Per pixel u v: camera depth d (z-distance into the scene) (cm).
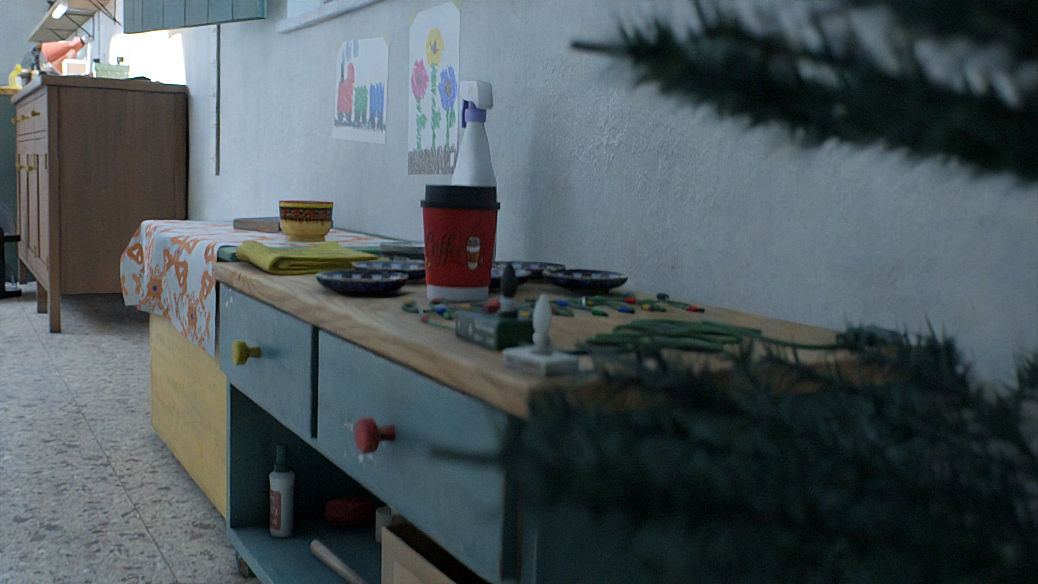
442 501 80.0
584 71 140.7
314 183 241.0
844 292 101.4
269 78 271.1
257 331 124.9
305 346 108.7
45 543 155.7
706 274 119.5
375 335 91.1
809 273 105.4
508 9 158.6
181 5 277.3
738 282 114.8
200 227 202.2
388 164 201.7
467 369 75.4
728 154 115.7
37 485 183.1
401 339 86.1
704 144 119.2
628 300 110.5
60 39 679.9
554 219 148.4
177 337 192.7
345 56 220.8
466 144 150.4
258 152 281.8
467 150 150.1
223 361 140.2
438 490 80.6
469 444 75.7
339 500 148.9
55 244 340.0
